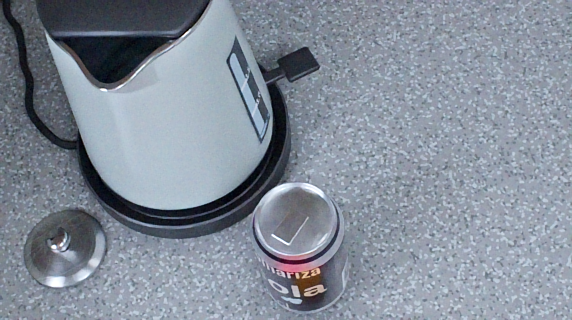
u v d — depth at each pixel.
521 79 0.777
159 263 0.728
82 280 0.723
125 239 0.741
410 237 0.718
